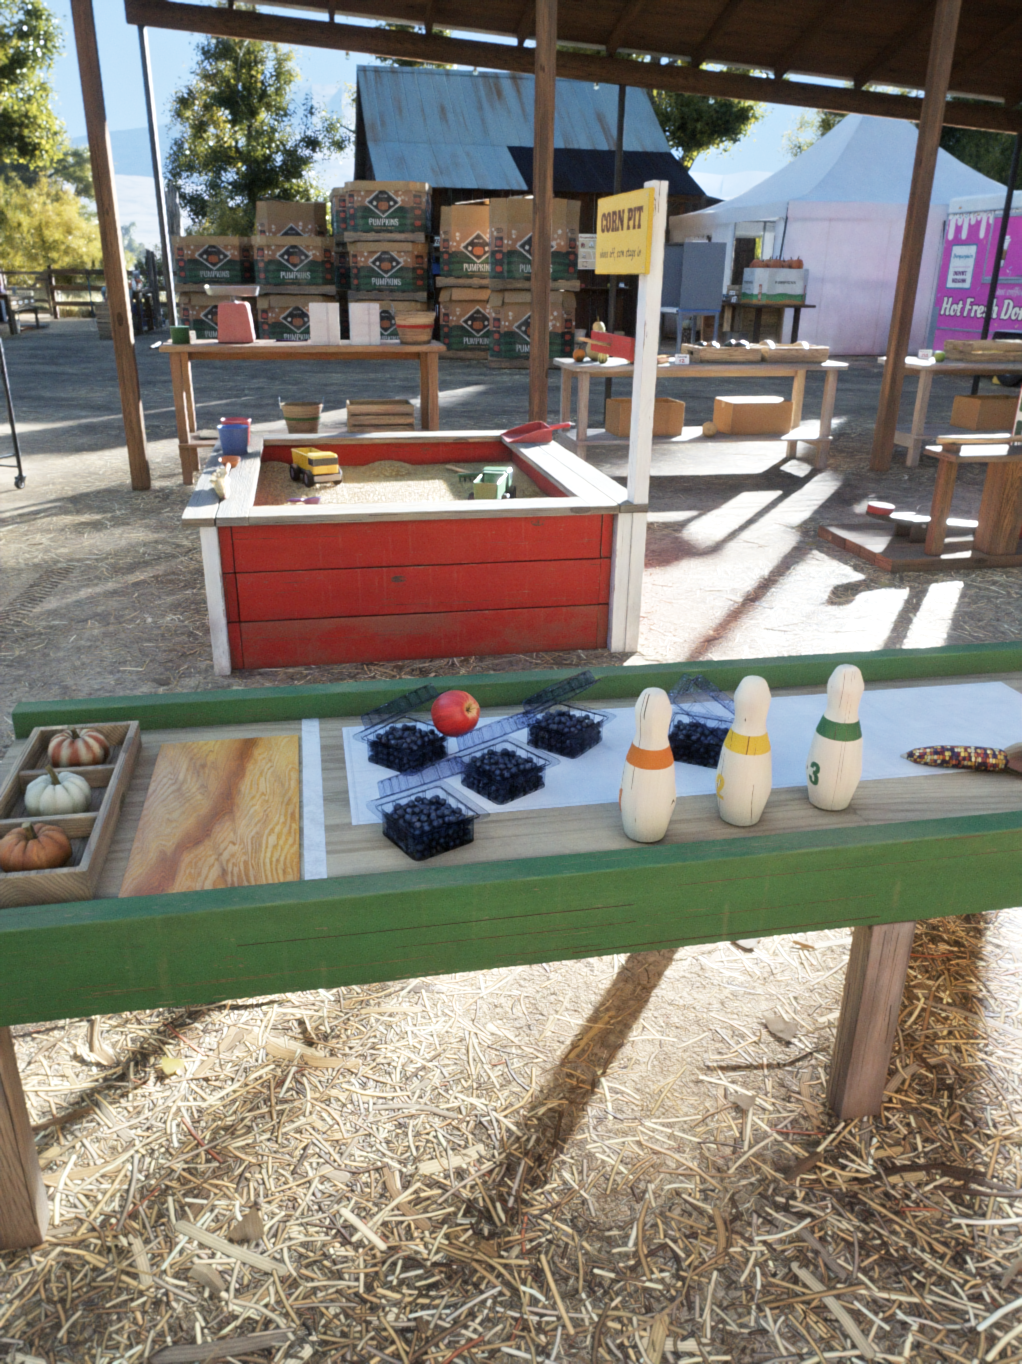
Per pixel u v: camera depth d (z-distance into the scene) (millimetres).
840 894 1417
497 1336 1261
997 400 7267
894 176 17857
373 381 12233
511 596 3444
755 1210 1436
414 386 11777
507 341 13961
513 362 14065
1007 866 1459
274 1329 1266
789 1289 1325
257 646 3334
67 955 1214
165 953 1239
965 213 13537
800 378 7232
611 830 1516
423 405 6785
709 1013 1819
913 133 18347
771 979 1909
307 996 1848
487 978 1901
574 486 3617
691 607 4048
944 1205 1448
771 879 1382
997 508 4561
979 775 1699
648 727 1416
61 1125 1562
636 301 19820
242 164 42628
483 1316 1285
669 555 4798
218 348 5957
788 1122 1586
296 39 7522
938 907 1462
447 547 3336
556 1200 1447
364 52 7665
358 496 4038
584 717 1789
